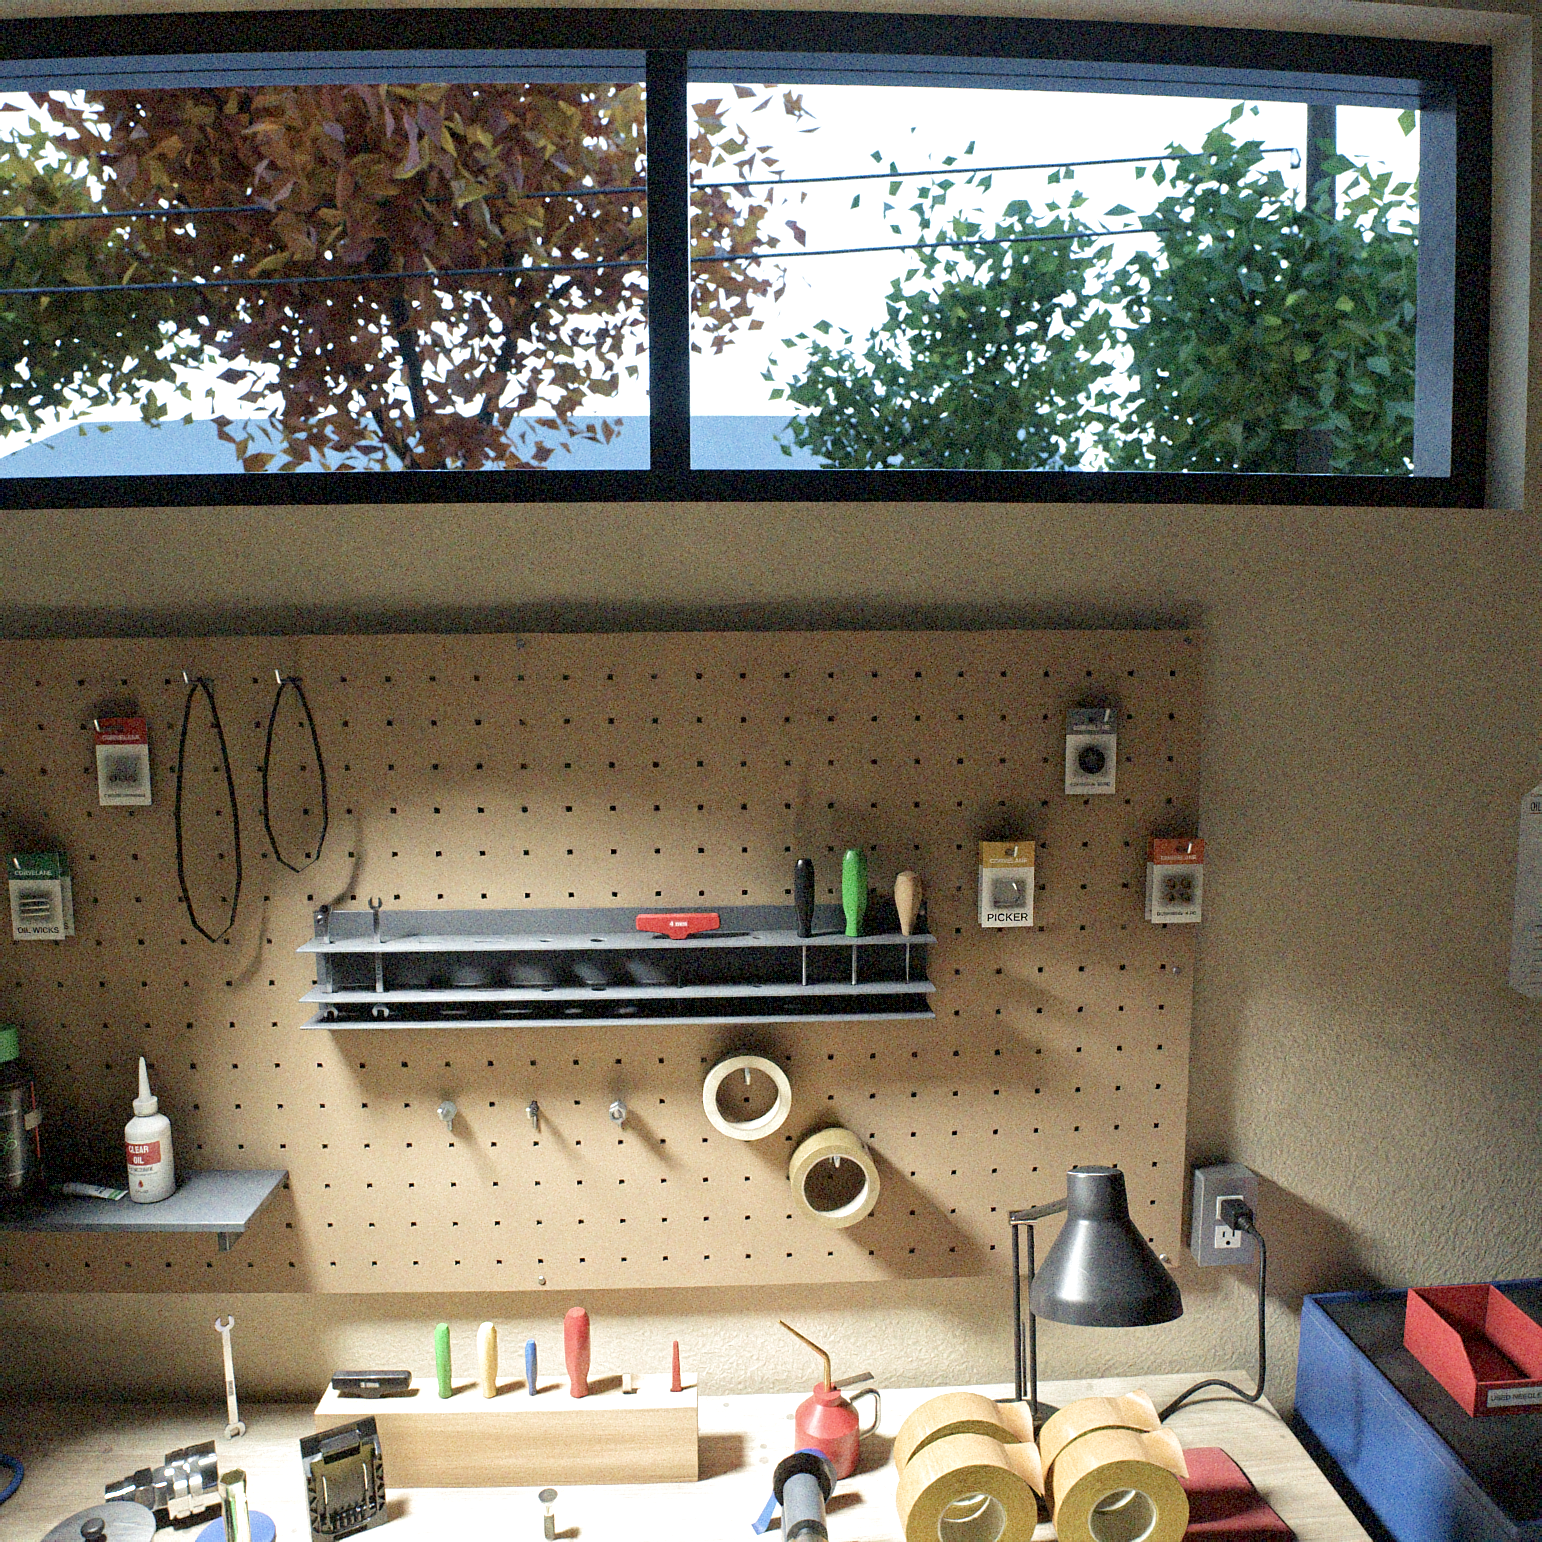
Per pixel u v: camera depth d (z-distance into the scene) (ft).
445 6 4.106
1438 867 4.390
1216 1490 3.781
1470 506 4.483
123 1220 3.799
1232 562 4.229
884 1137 4.316
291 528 4.056
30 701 4.002
